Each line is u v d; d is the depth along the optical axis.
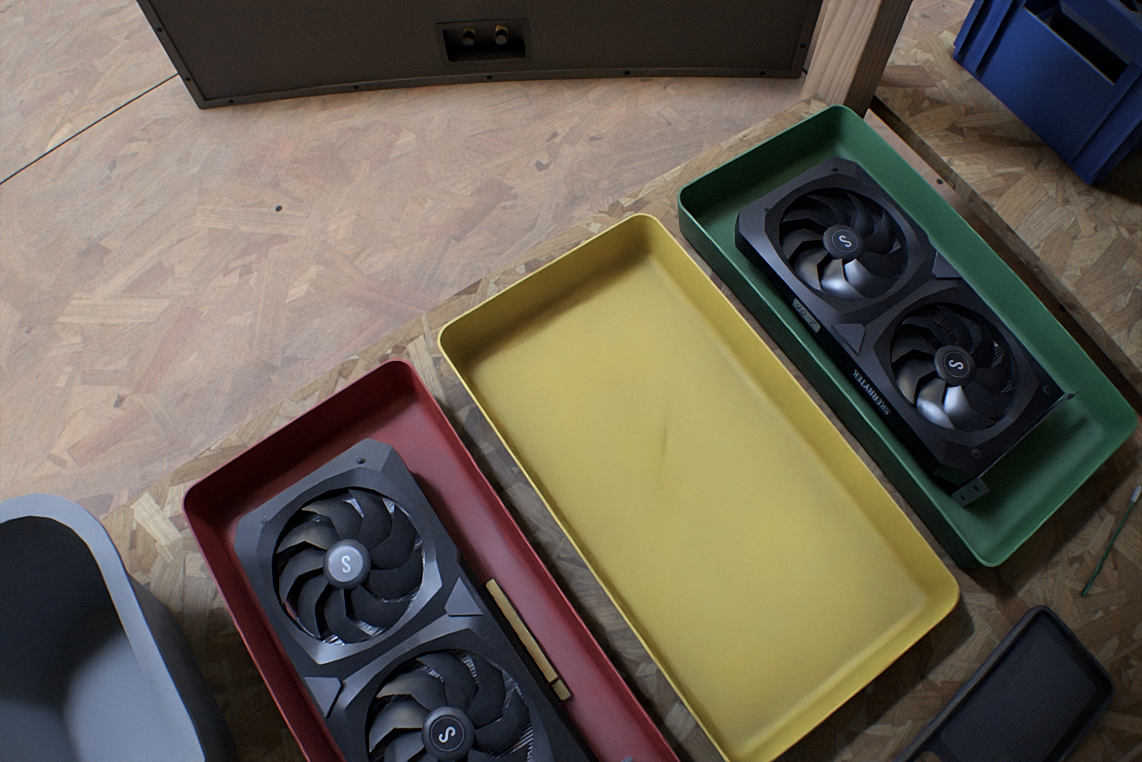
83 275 0.800
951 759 0.425
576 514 0.487
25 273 0.804
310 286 0.785
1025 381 0.473
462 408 0.517
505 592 0.469
